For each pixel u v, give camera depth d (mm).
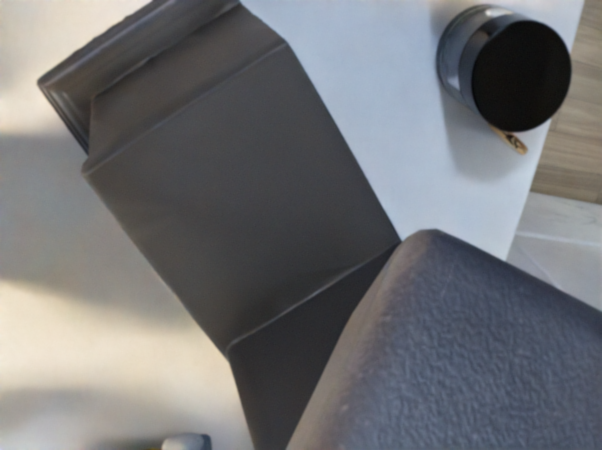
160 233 276
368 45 382
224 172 271
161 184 267
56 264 399
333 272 301
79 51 341
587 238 1195
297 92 264
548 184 1379
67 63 341
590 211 1353
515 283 50
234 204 278
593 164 1382
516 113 364
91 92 341
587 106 1321
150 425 462
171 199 271
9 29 338
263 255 290
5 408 434
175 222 275
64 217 388
